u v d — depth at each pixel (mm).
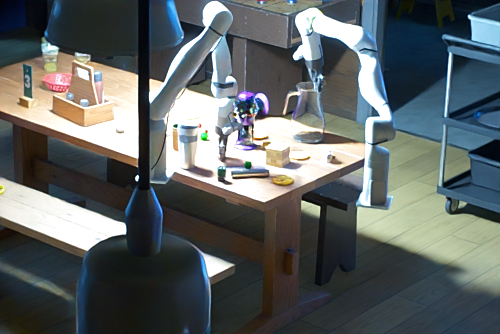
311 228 7200
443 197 7622
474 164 7374
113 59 9750
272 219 5978
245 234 6219
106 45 2778
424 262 6861
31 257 6800
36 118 6362
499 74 9659
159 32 2816
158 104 5584
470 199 7211
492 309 6419
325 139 6208
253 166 5881
